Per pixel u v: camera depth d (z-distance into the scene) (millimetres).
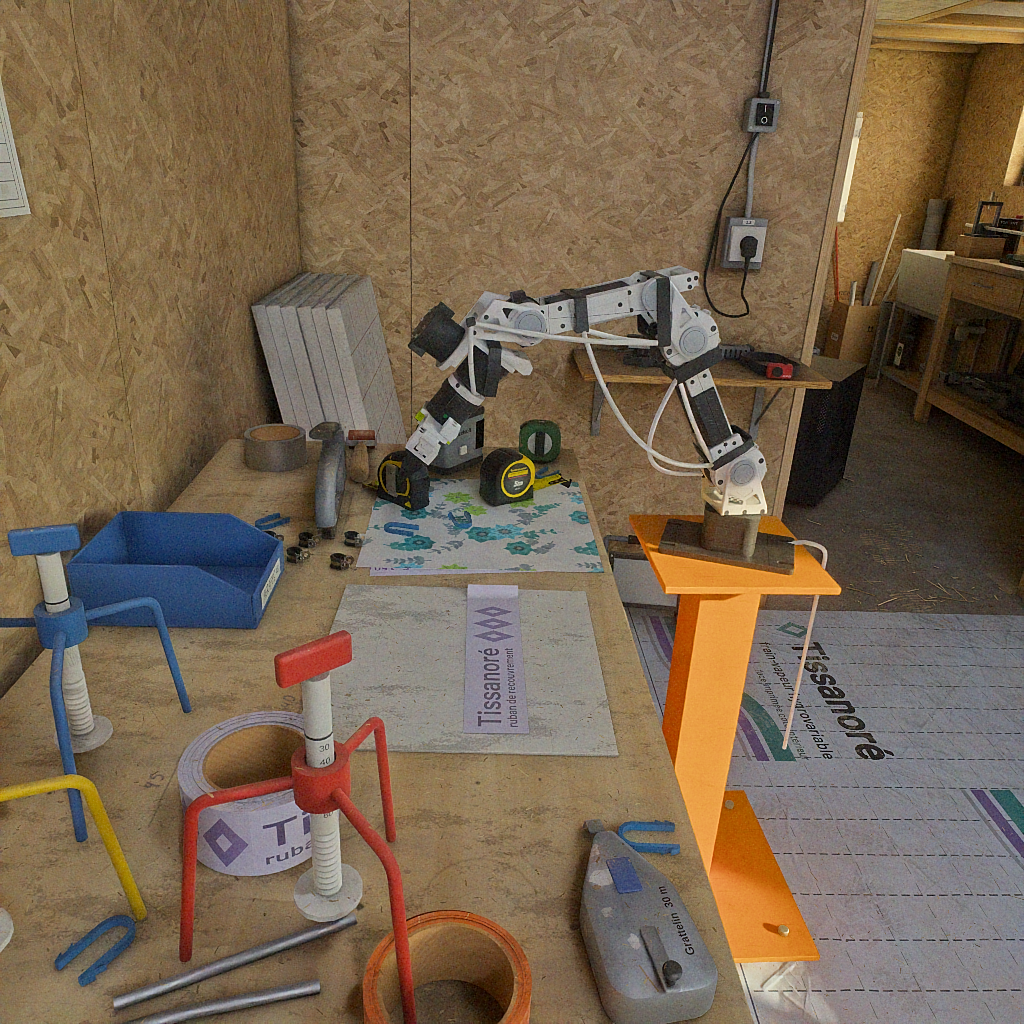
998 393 4215
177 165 1268
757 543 1360
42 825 638
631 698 821
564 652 886
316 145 2071
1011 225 4212
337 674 832
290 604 960
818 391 3250
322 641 467
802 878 1640
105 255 1031
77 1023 497
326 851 515
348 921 563
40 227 876
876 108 5291
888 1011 1388
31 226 859
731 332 2293
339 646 472
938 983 1441
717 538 1315
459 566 1063
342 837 640
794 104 2070
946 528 3291
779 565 1289
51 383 907
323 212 2134
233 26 1533
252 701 790
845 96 2067
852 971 1454
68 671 656
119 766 701
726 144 2102
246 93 1629
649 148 2099
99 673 821
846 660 2369
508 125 2068
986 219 5020
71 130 937
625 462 2435
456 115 2055
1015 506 3542
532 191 2131
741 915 1538
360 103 2037
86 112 972
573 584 1034
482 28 1982
